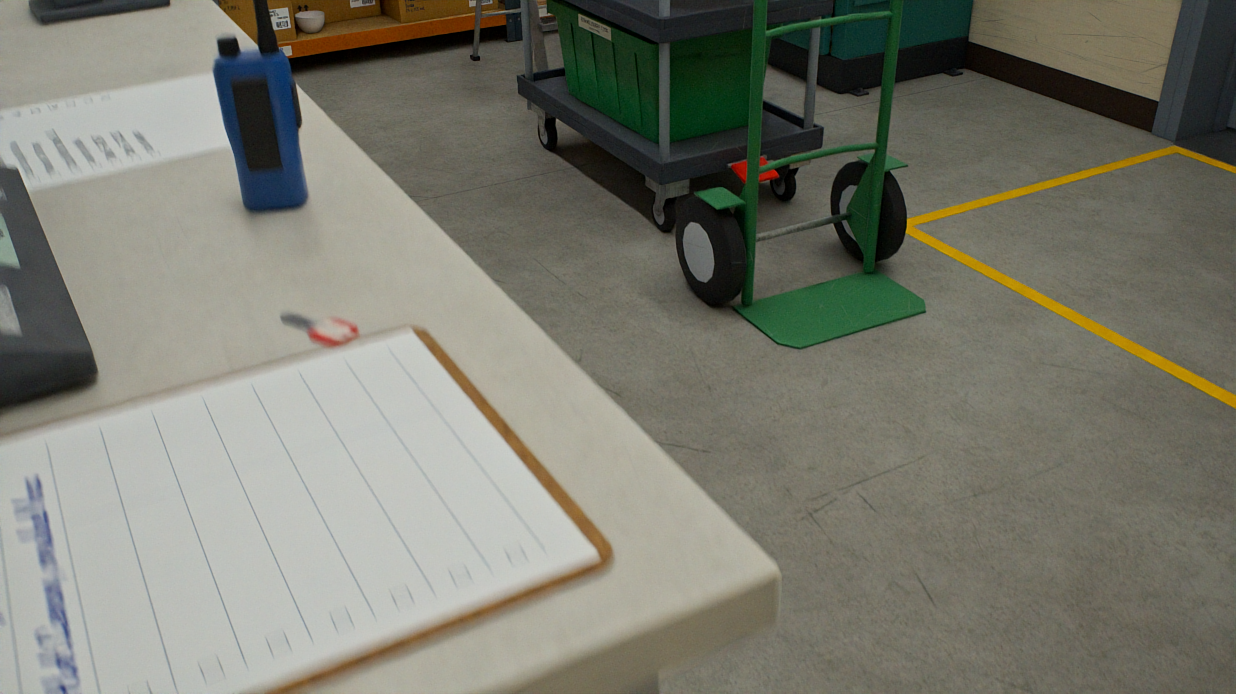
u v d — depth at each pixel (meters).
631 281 2.677
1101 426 2.115
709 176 3.240
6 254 0.646
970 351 2.362
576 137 3.548
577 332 2.470
